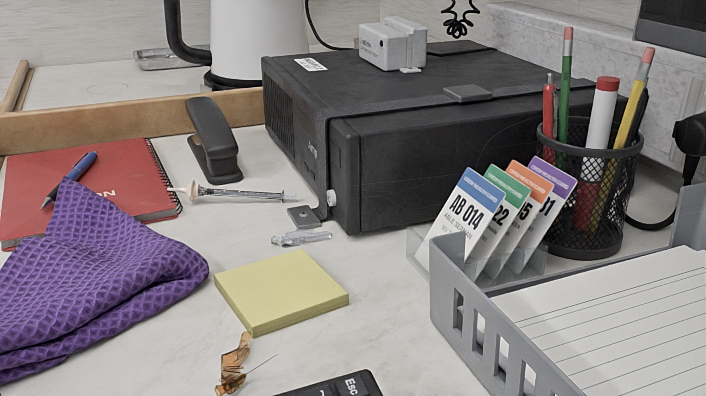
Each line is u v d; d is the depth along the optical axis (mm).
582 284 436
